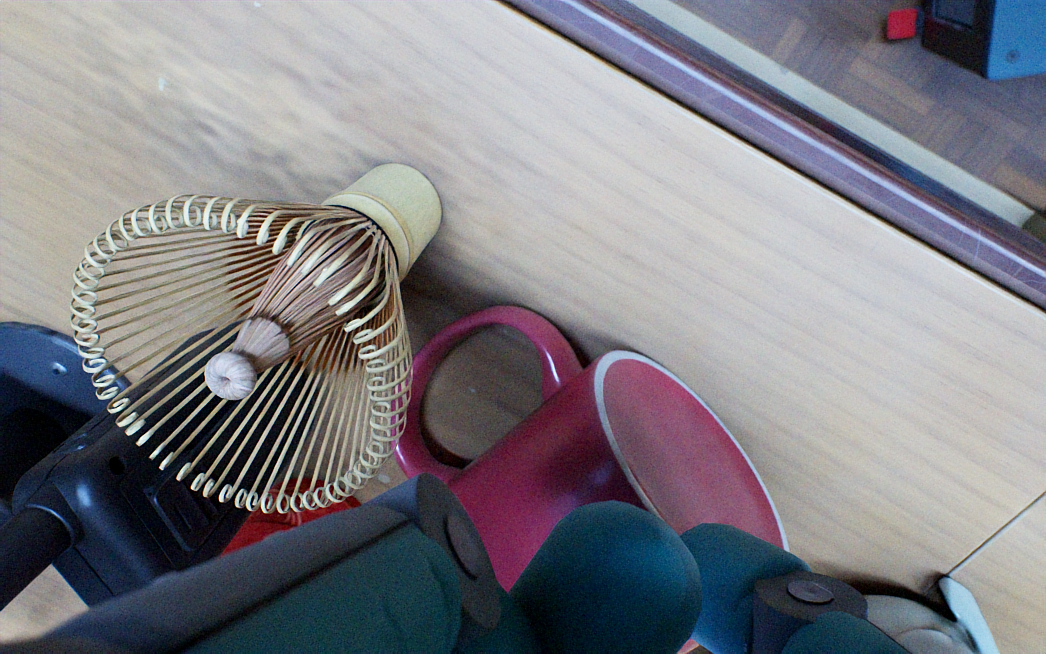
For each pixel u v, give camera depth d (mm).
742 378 247
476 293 249
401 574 76
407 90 222
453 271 247
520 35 210
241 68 228
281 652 52
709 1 1038
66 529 183
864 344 235
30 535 175
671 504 195
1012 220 1008
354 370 190
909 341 232
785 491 264
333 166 237
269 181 243
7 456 276
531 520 200
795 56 1052
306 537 71
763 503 235
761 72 976
